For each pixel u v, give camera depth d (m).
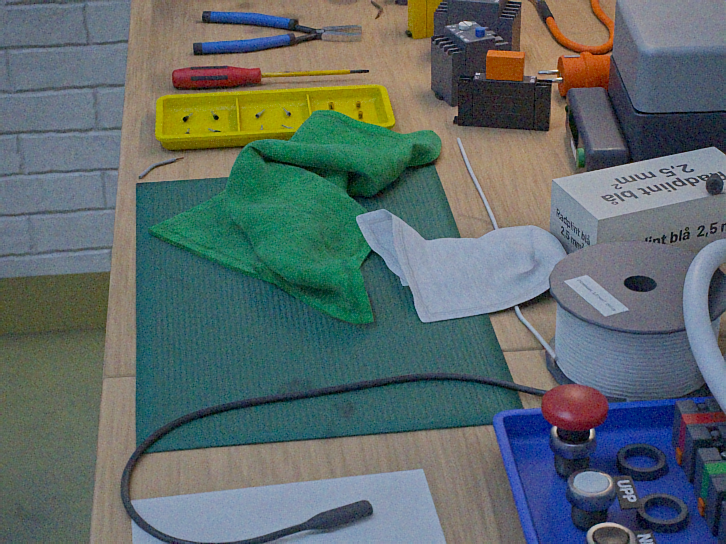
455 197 1.328
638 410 1.031
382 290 1.198
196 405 1.073
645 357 1.050
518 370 1.106
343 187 1.301
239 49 1.596
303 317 1.167
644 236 1.196
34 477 2.507
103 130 2.702
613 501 0.942
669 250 1.121
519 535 0.955
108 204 2.769
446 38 1.487
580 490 0.939
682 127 1.295
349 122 1.404
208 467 1.017
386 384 1.090
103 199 2.764
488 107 1.432
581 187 1.218
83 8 2.597
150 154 1.406
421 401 1.073
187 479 1.007
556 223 1.238
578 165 1.324
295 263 1.182
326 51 1.601
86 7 2.596
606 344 1.054
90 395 2.698
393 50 1.600
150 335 1.149
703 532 0.951
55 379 2.741
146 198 1.331
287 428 1.049
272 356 1.123
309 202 1.254
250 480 1.005
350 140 1.389
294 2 1.718
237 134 1.402
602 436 1.033
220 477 1.008
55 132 2.696
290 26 1.644
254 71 1.522
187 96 1.473
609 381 1.065
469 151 1.401
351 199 1.270
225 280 1.214
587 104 1.382
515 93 1.421
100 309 2.865
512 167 1.373
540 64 1.564
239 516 0.974
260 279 1.214
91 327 2.881
